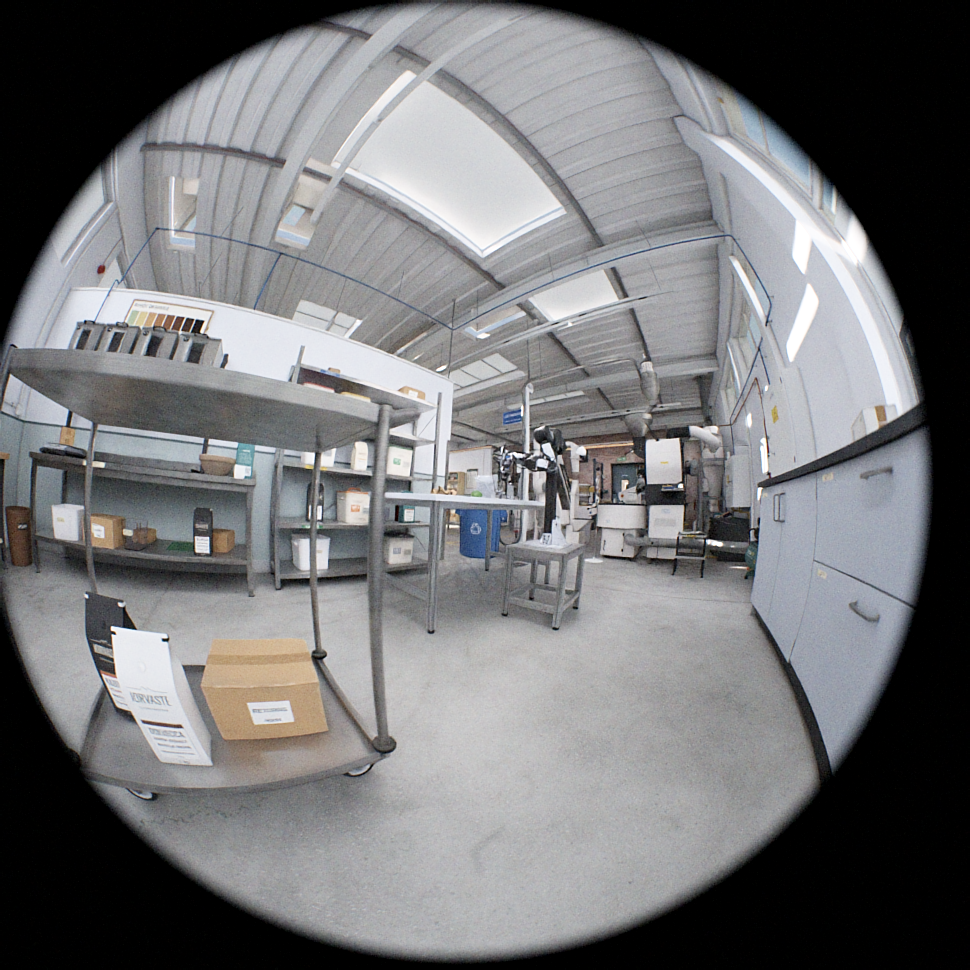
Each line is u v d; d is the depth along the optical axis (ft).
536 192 5.832
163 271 4.912
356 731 1.465
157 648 0.668
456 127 3.397
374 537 1.399
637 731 1.597
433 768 1.481
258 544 6.047
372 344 16.220
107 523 2.123
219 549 4.429
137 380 0.537
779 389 3.140
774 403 3.592
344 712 1.664
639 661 2.951
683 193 3.167
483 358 17.900
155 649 0.654
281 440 1.903
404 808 0.996
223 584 4.536
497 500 5.651
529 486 42.247
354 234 7.327
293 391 1.091
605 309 8.030
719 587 5.183
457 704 2.472
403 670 3.114
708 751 0.879
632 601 5.540
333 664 2.955
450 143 4.052
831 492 0.898
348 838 0.595
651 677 2.475
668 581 6.710
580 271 7.060
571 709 2.236
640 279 8.117
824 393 1.619
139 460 3.536
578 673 2.974
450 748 1.756
